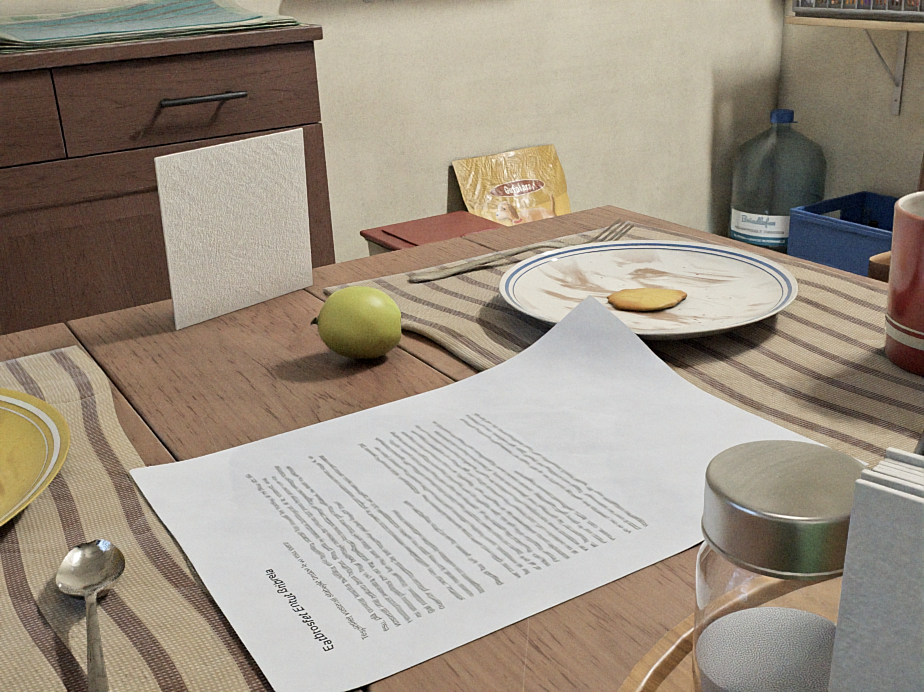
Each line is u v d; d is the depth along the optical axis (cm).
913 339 58.1
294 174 76.3
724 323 65.5
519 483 50.0
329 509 48.6
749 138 312.2
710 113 300.9
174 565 44.2
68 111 167.8
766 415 55.2
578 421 55.3
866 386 58.0
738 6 294.4
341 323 63.1
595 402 57.3
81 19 196.3
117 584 43.2
